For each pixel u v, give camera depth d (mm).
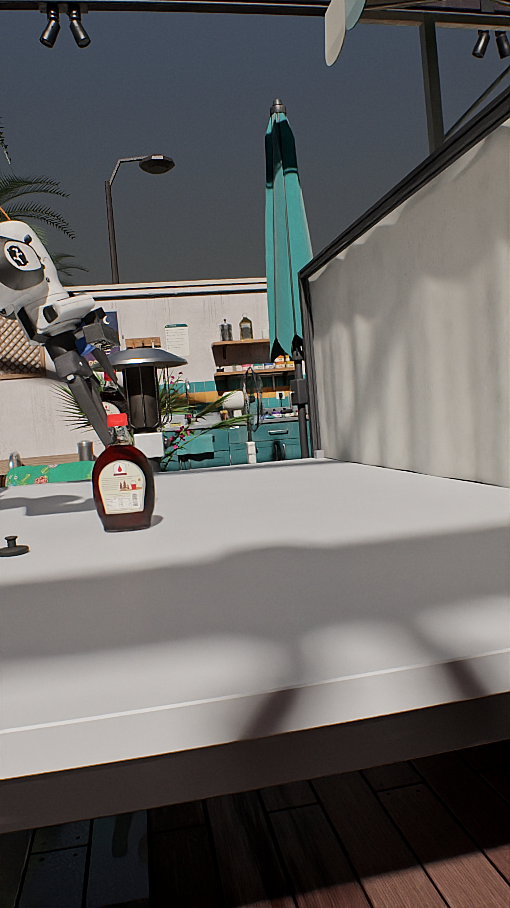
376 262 1658
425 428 1465
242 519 1051
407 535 816
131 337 5998
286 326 3393
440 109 2092
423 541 773
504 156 1079
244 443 5611
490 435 1211
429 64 2079
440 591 564
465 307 1263
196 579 679
